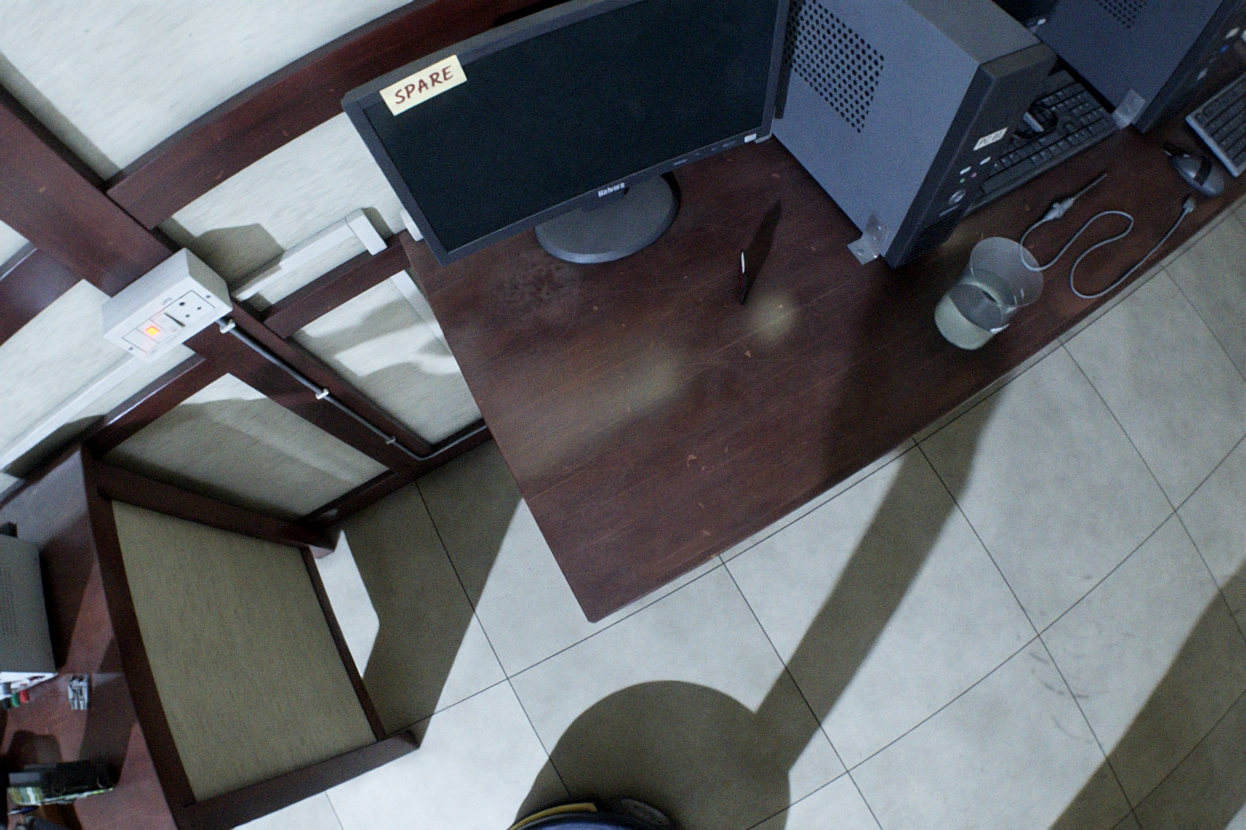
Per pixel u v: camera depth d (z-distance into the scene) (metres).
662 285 0.764
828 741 1.314
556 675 1.425
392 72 0.468
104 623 0.686
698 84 0.612
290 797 0.855
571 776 1.339
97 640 0.678
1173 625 1.284
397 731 1.403
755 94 0.659
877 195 0.683
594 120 0.602
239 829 1.326
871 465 1.527
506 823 1.309
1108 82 0.793
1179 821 1.095
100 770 0.587
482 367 0.748
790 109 0.748
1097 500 1.427
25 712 0.646
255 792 0.787
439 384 1.308
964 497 1.474
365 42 0.567
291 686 1.084
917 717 1.308
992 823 1.192
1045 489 1.455
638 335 0.743
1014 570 1.397
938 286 0.732
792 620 1.420
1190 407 1.476
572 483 0.690
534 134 0.586
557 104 0.563
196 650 0.880
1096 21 0.746
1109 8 0.709
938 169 0.561
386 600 1.519
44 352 0.658
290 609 1.242
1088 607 1.339
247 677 0.971
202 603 0.963
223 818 0.691
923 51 0.489
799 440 0.683
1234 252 1.630
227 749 0.813
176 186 0.581
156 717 0.707
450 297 0.786
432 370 1.246
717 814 1.280
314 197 0.733
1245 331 1.531
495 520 1.568
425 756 1.378
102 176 0.532
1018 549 1.413
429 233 0.646
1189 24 0.598
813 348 0.718
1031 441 1.502
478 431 1.529
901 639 1.376
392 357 1.133
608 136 0.632
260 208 0.699
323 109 0.610
